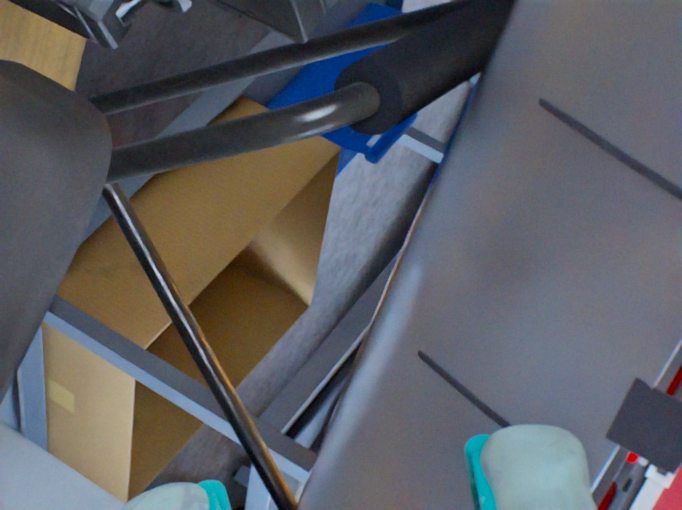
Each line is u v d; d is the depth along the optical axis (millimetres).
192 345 1439
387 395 916
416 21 1225
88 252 2136
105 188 1437
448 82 895
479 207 837
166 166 891
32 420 2287
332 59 2600
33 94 707
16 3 628
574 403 806
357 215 4065
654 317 759
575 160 780
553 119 788
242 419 1439
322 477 981
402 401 905
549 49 785
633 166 751
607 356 785
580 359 798
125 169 906
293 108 835
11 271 677
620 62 749
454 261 857
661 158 740
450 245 860
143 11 2414
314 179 2414
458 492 879
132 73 2489
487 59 899
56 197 683
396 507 922
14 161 645
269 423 1866
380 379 922
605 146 762
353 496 951
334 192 3781
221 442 3998
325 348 1954
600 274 779
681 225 738
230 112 2376
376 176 4042
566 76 777
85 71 2345
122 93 1424
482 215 836
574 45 771
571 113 778
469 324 854
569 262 792
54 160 674
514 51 809
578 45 769
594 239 778
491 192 828
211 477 4083
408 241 945
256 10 602
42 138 668
